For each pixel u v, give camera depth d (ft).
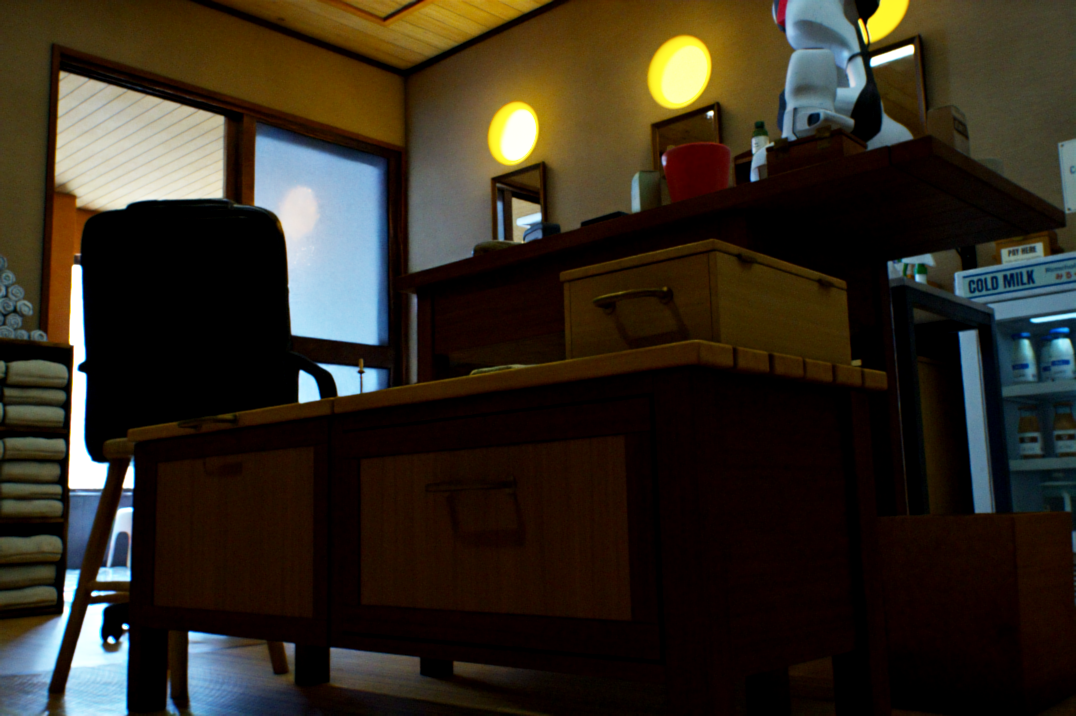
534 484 3.519
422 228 16.378
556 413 3.471
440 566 3.798
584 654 3.348
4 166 12.266
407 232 16.622
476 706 5.104
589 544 3.332
